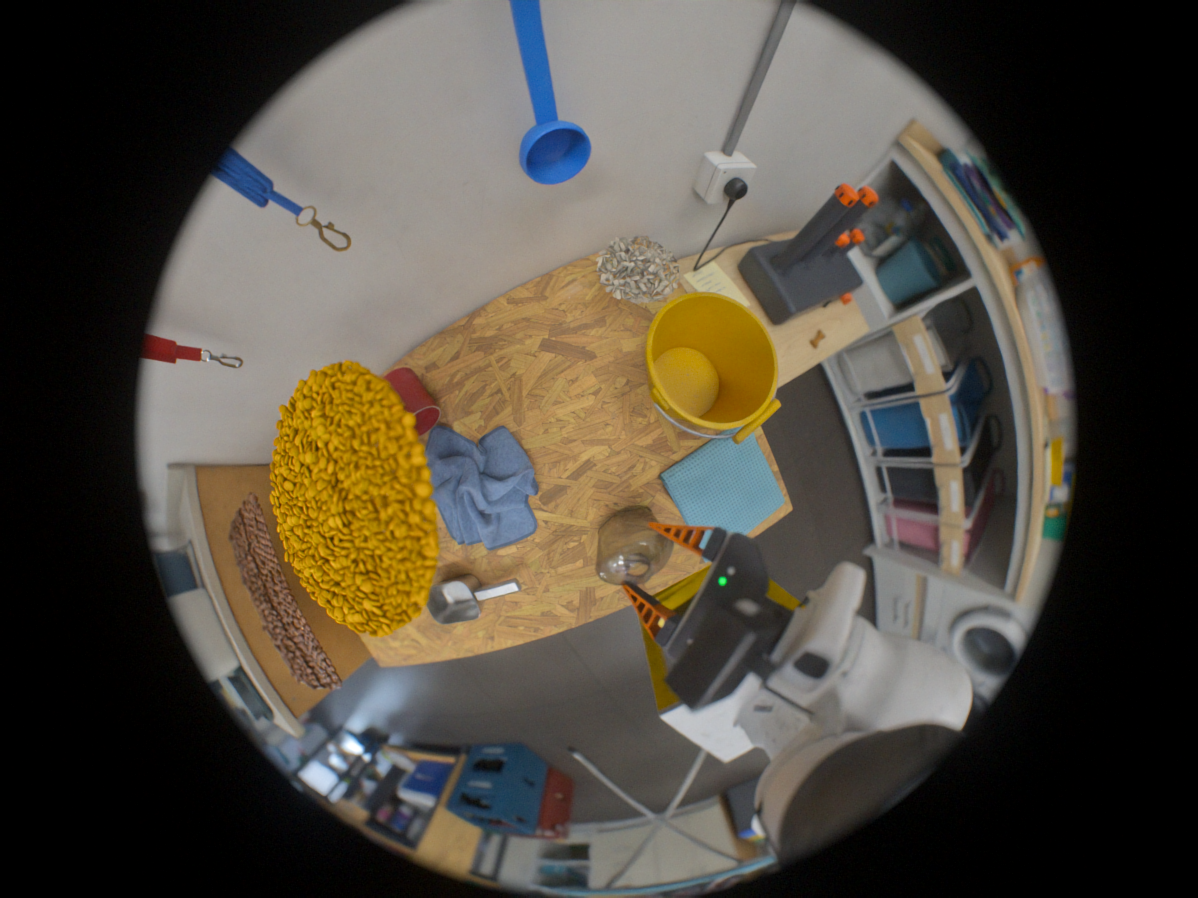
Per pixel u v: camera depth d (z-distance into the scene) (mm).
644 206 374
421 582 161
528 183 250
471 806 431
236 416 197
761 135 240
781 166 320
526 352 435
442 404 429
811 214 526
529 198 275
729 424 287
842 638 83
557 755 864
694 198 386
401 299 316
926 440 560
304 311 202
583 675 918
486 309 440
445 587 404
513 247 351
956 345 481
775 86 136
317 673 159
